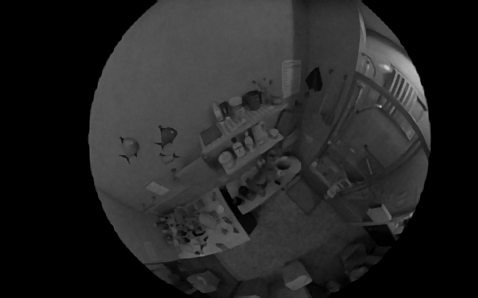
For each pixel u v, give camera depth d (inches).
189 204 29.73
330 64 16.91
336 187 41.69
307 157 50.09
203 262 22.90
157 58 5.08
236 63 13.63
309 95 29.62
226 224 24.63
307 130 40.33
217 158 25.74
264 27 10.33
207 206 29.79
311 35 14.34
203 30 6.51
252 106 18.83
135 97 5.43
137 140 8.44
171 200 22.05
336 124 26.64
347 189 32.57
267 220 49.19
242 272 21.23
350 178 51.33
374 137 28.80
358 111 21.76
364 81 11.53
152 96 7.90
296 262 22.63
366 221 18.15
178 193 22.86
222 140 15.79
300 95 30.80
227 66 13.17
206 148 14.66
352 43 7.55
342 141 52.15
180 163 18.44
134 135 7.61
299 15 9.15
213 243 19.66
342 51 11.44
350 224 30.95
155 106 9.11
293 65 20.44
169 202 21.78
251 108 19.42
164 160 14.27
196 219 24.82
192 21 4.26
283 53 16.62
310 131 39.02
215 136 16.07
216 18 5.79
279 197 58.37
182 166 19.27
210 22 5.94
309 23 11.35
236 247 36.70
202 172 20.68
